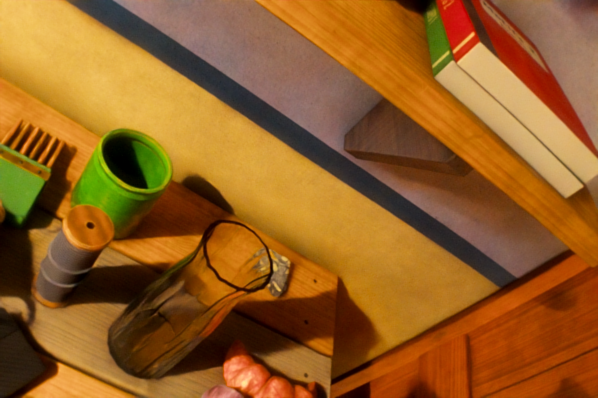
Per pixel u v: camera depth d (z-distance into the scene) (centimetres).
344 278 82.3
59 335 47.0
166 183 53.6
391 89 31.0
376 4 34.0
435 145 42.9
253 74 58.4
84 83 61.3
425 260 77.4
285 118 62.2
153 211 63.5
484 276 78.6
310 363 65.2
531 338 70.8
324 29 28.8
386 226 73.2
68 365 46.8
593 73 52.9
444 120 32.1
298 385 57.6
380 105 57.5
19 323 45.1
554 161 34.5
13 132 54.5
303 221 74.2
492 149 33.2
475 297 82.5
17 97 59.6
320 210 72.4
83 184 52.8
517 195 35.7
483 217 70.0
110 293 53.3
